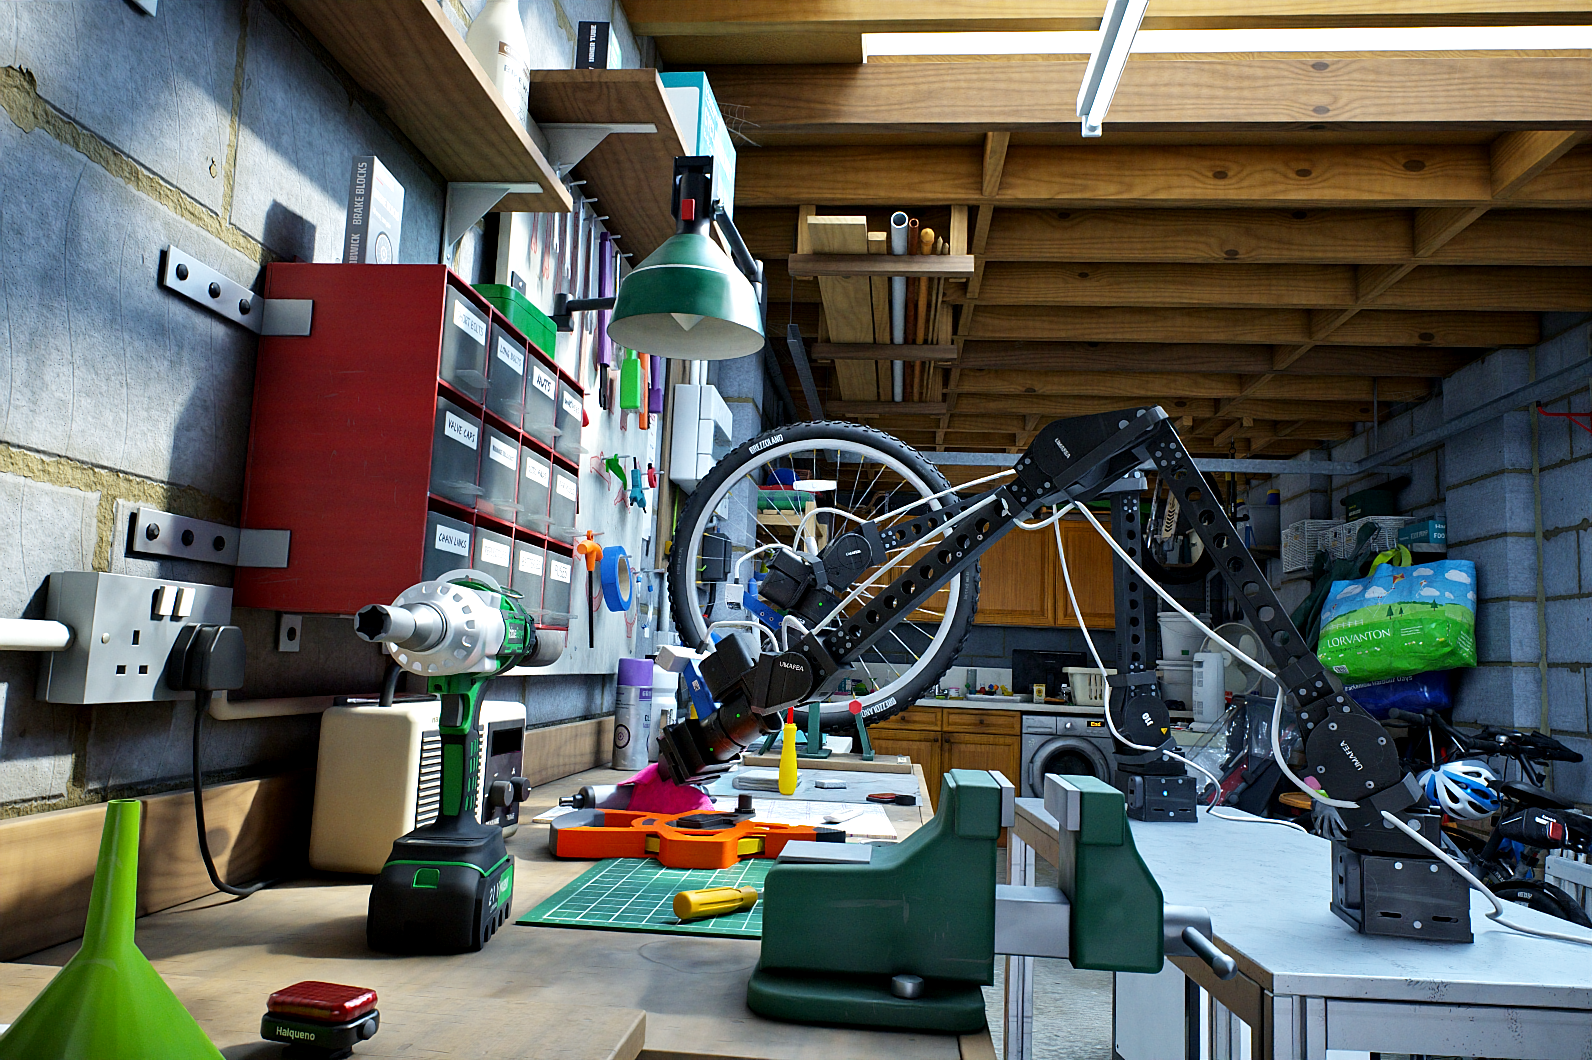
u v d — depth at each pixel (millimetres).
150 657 764
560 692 1823
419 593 713
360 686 1141
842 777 1971
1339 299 3539
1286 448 5853
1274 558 6441
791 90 2516
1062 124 2459
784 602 1566
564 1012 527
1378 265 3370
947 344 3685
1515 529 3790
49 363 712
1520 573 3772
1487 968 837
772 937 662
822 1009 616
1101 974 4051
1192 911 675
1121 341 4028
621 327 1092
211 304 867
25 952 679
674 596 2260
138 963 388
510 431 1117
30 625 674
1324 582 4624
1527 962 861
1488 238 3126
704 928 813
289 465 920
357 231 979
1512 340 3866
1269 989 802
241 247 913
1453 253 3129
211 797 860
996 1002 3653
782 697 1237
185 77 836
